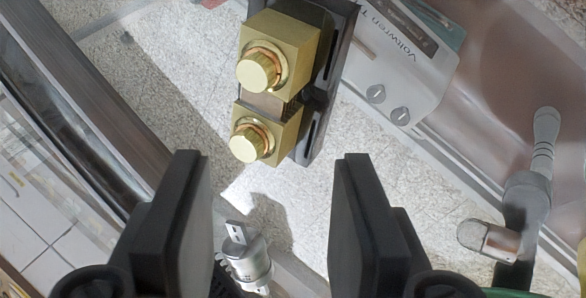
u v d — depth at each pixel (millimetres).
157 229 69
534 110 657
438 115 748
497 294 224
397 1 418
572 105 622
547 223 752
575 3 546
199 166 93
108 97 280
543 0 566
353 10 174
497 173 750
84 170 330
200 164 94
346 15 169
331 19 172
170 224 71
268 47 169
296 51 166
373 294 68
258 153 194
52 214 1635
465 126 733
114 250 76
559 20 569
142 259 64
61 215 1649
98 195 326
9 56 311
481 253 198
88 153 326
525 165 715
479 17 624
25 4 267
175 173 87
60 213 1652
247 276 290
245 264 283
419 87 362
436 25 613
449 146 770
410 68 365
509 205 435
